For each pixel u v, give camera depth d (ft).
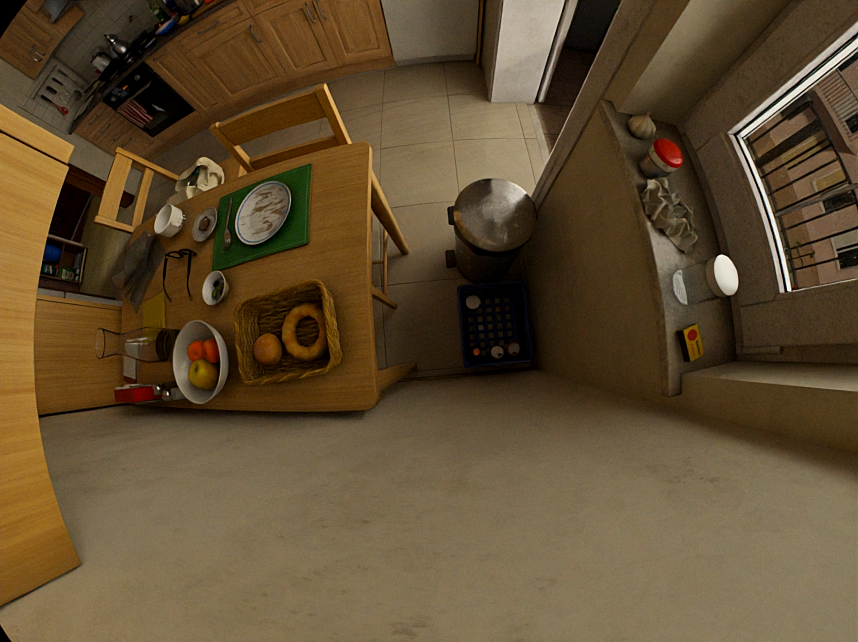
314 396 1.774
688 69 0.781
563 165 2.168
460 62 4.683
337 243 1.846
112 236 4.481
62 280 3.526
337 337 1.747
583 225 2.054
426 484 0.818
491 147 4.494
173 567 0.276
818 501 0.230
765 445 0.537
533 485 0.741
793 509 0.262
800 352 0.710
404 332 4.269
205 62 2.738
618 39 0.905
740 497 0.391
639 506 0.516
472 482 0.810
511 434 1.251
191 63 2.569
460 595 0.354
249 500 0.636
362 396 1.776
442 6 3.078
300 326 1.782
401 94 4.603
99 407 1.588
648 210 1.166
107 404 1.625
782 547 0.204
